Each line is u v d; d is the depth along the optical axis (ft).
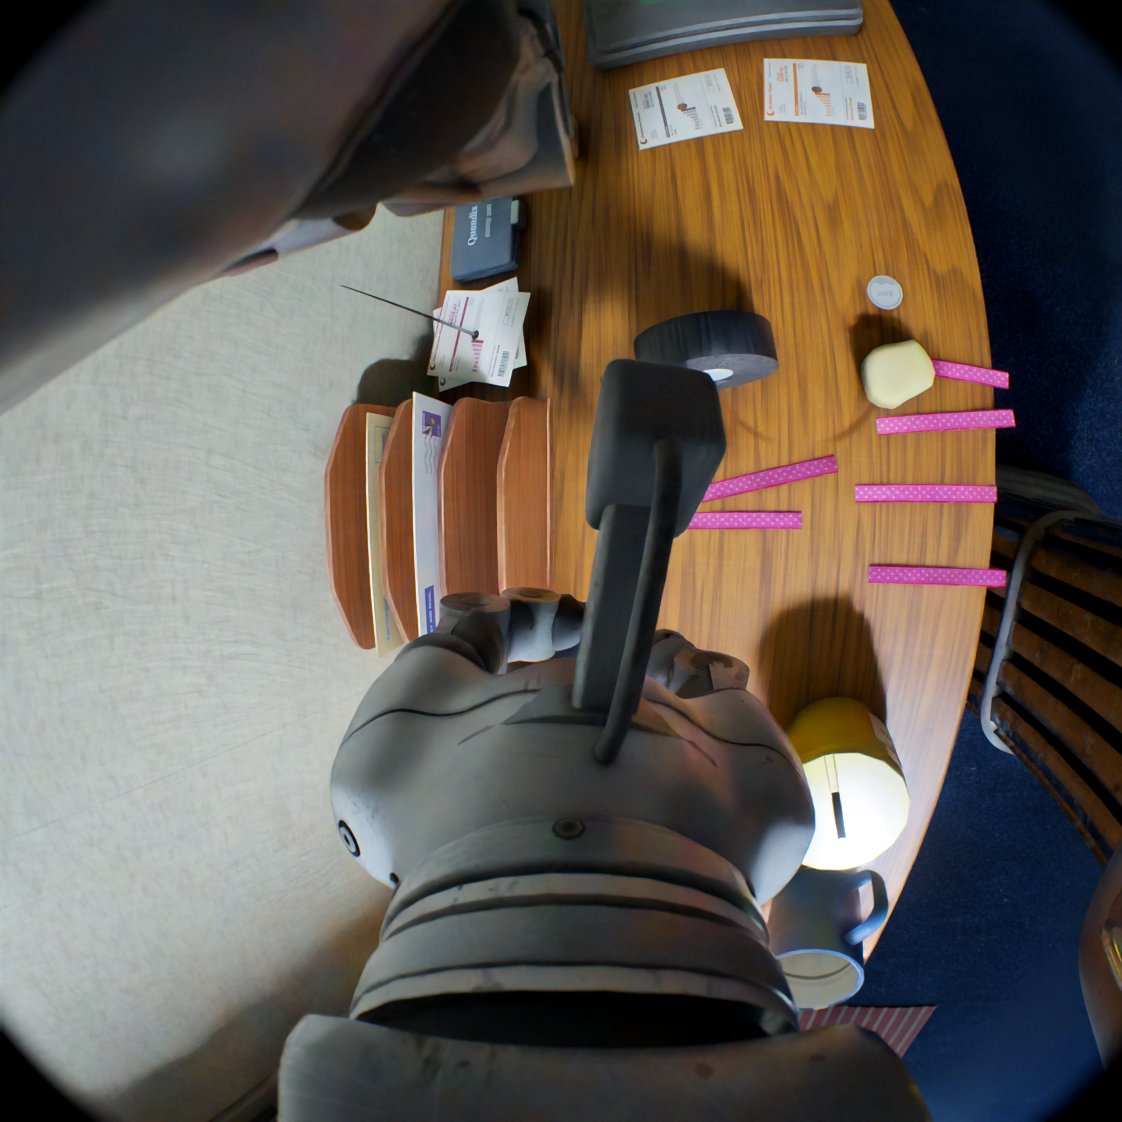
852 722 0.848
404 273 1.224
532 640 0.538
